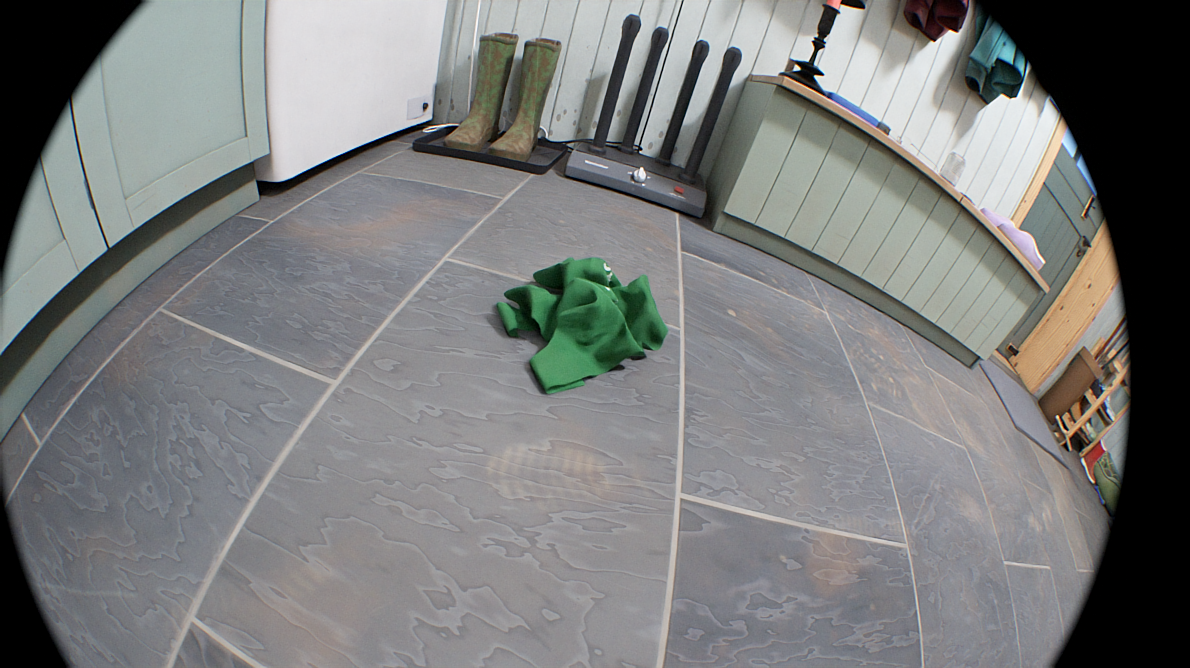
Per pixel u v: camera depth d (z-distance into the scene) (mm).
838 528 415
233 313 447
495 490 375
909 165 645
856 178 729
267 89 503
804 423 535
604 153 997
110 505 229
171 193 400
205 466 303
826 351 699
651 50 837
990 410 808
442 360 473
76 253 253
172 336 393
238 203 618
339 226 642
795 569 368
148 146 314
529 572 327
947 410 701
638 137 1137
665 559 358
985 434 693
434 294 555
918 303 884
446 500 356
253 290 486
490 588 310
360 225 654
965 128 686
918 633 315
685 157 1147
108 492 235
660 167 1045
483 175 918
